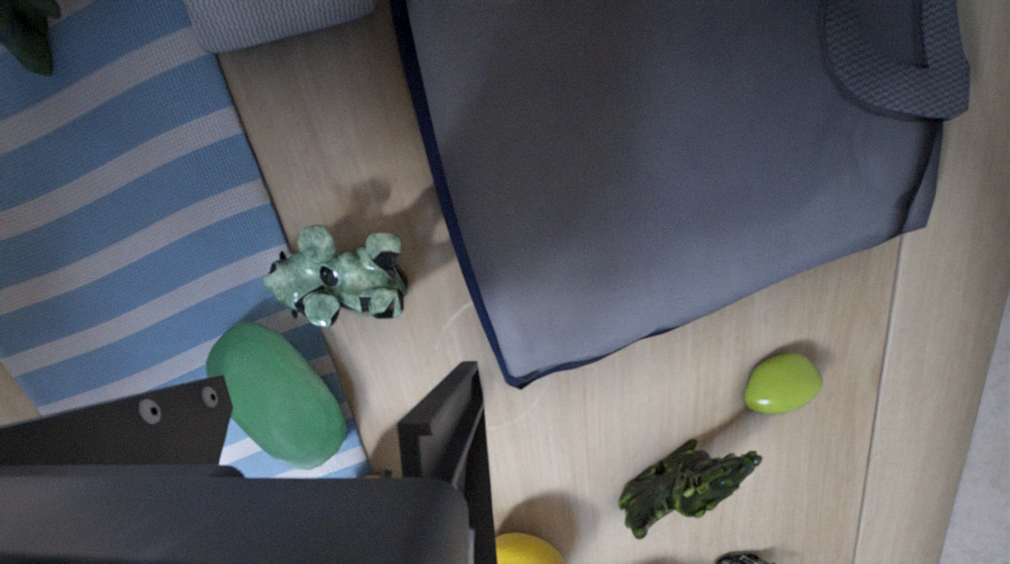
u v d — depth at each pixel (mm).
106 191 203
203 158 200
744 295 214
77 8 176
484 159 182
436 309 238
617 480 292
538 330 205
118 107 190
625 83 178
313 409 230
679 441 282
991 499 300
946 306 257
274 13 166
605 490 294
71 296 220
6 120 190
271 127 199
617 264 202
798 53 181
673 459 278
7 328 224
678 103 183
